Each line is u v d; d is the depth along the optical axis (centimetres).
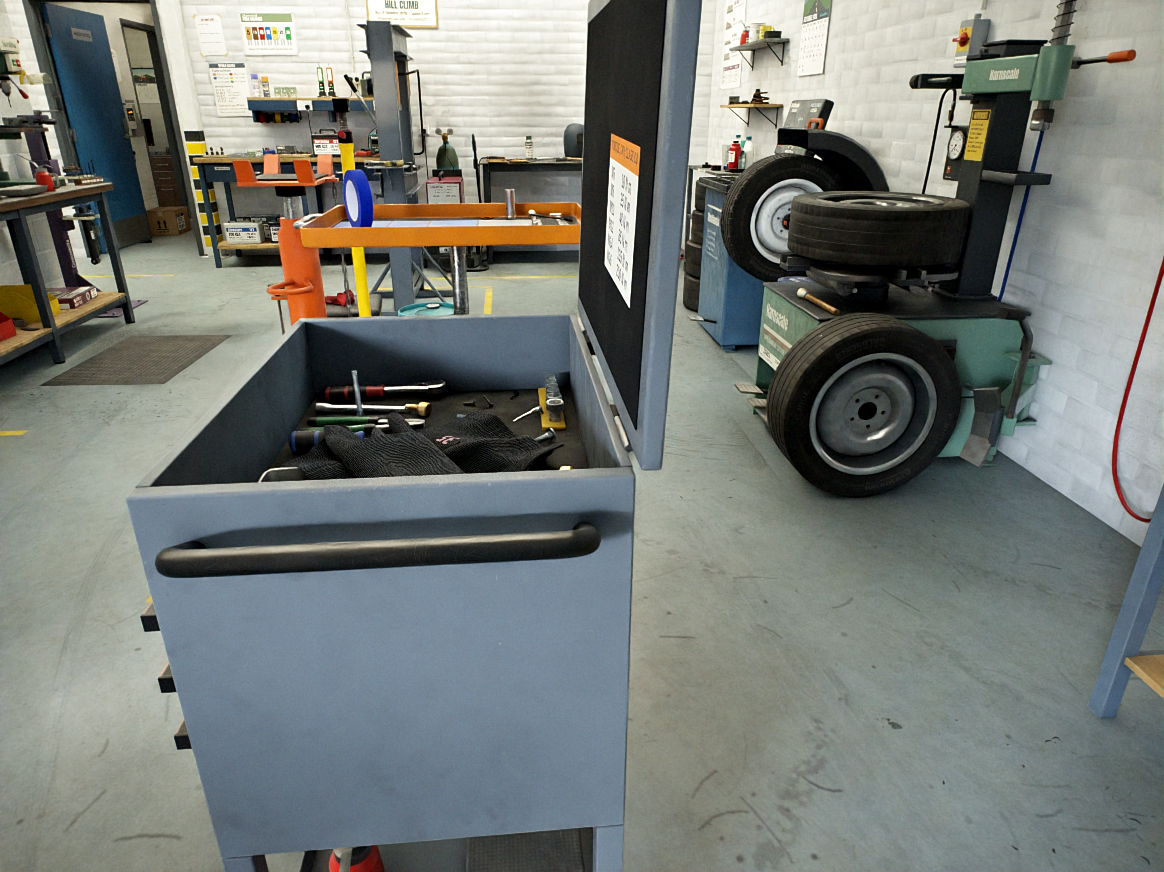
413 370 128.4
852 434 258.5
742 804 147.5
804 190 377.2
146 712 169.9
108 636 194.5
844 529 244.9
